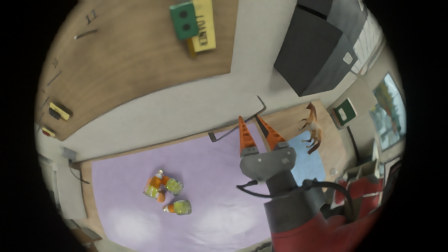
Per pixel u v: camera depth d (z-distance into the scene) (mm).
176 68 148
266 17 110
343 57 81
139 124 258
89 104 102
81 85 65
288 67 178
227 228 262
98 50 54
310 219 58
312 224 50
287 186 114
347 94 814
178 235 229
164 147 403
